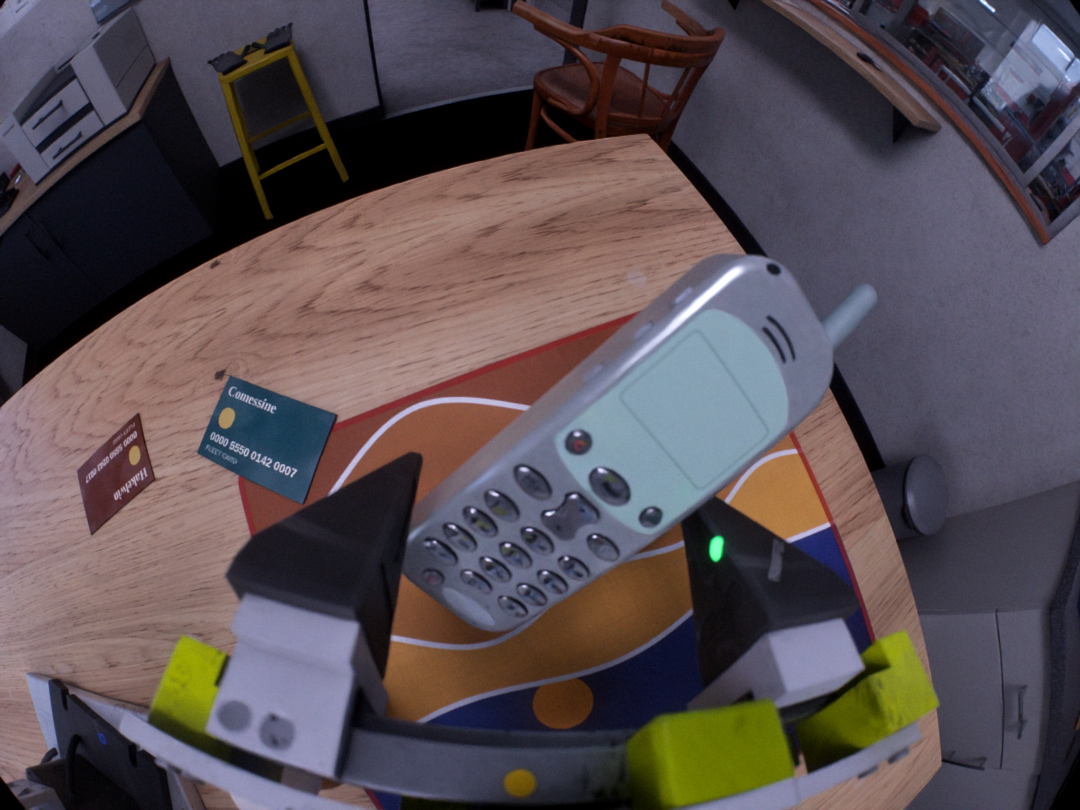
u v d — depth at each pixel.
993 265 0.620
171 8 0.649
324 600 0.059
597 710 0.182
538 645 0.193
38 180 0.558
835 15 0.668
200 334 0.234
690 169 1.630
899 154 0.767
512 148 1.638
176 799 0.106
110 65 0.510
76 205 0.745
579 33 0.813
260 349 0.235
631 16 1.422
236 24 0.885
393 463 0.109
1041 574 0.376
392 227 0.276
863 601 0.210
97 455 0.192
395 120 1.670
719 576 0.090
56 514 0.170
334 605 0.058
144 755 0.110
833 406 0.261
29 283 0.770
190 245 1.243
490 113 1.727
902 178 0.796
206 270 0.252
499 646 0.192
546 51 2.033
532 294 0.265
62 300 0.959
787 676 0.058
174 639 0.164
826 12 0.687
